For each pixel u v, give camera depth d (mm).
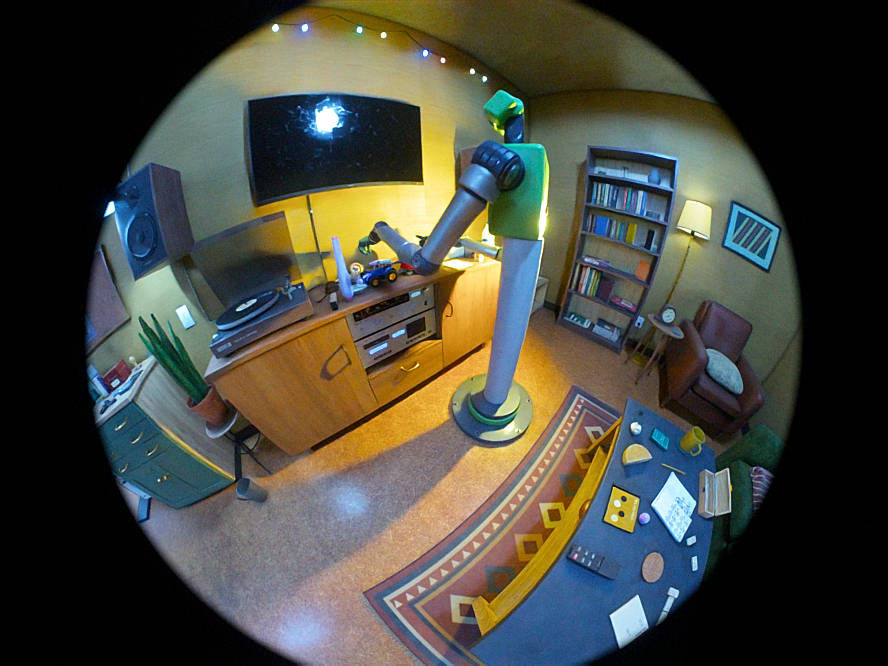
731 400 434
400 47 415
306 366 675
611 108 687
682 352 871
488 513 693
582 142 1101
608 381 1288
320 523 602
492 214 533
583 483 642
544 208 522
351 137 638
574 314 2001
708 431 631
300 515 609
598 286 1623
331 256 955
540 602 176
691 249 804
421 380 1222
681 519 185
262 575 272
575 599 155
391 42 368
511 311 736
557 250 1913
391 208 1051
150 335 236
